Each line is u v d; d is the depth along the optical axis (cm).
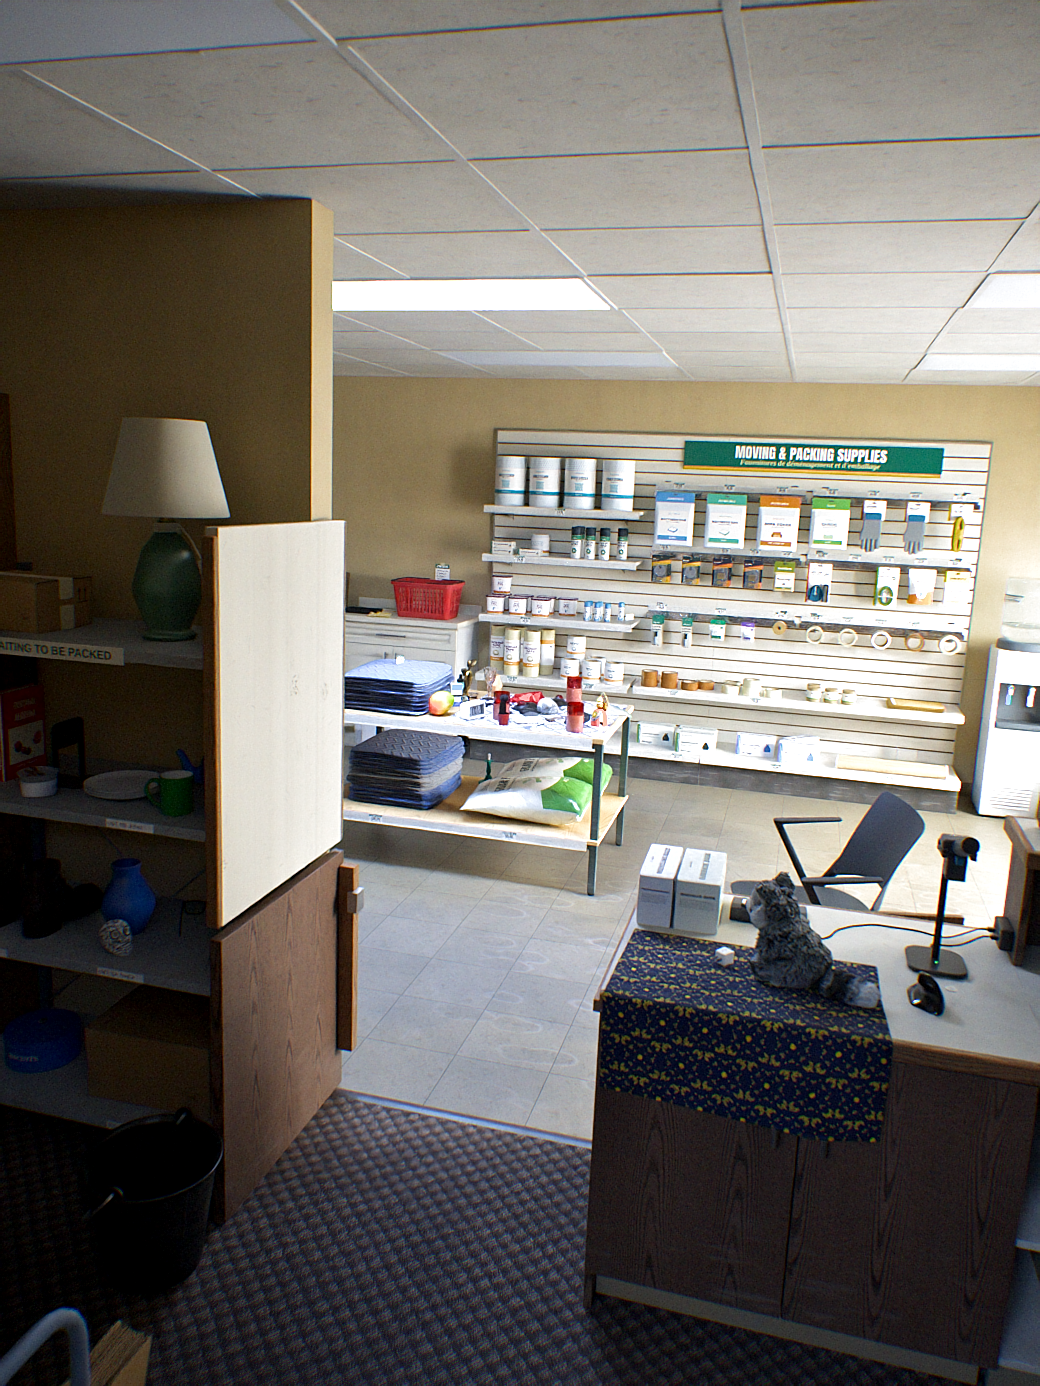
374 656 675.7
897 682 632.7
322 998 292.1
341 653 284.4
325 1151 278.1
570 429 661.7
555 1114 298.7
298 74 176.6
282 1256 240.2
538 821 468.4
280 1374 208.7
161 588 249.6
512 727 457.2
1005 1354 206.3
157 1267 225.8
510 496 652.3
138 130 209.2
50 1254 237.8
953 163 208.7
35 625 257.7
